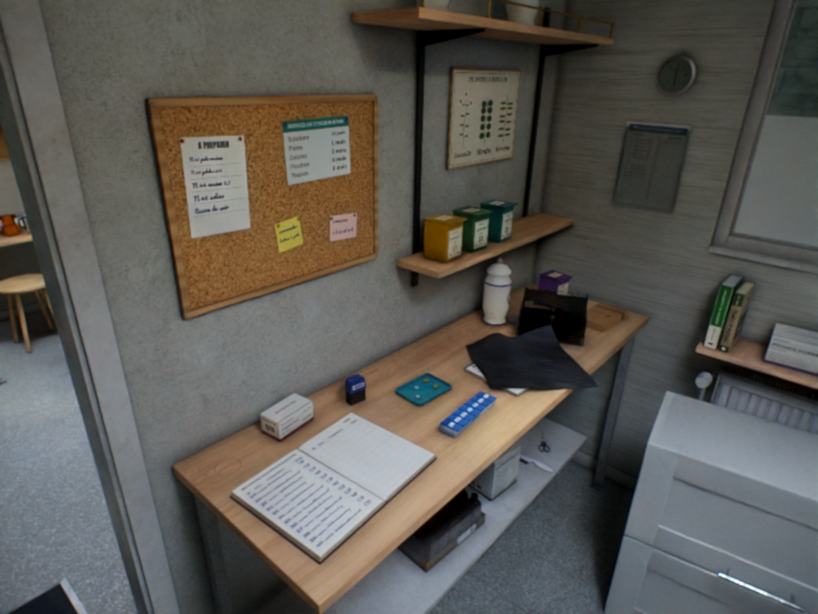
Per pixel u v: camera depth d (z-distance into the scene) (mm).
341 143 1388
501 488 2121
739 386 1953
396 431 1429
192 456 1320
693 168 1925
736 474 1478
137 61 985
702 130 1871
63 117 913
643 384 2300
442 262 1672
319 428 1435
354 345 1681
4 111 901
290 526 1102
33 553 2089
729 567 1581
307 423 1450
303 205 1354
